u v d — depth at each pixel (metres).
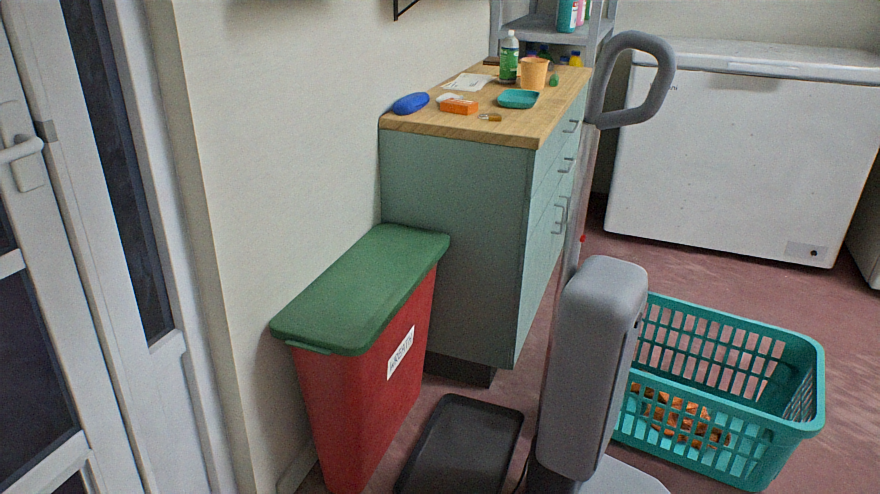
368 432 1.366
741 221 2.491
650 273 2.460
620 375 1.127
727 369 1.912
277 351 1.264
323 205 1.337
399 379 1.504
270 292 1.197
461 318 1.711
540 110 1.629
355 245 1.499
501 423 1.662
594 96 0.977
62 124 0.758
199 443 1.186
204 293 1.068
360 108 1.422
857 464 1.572
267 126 1.086
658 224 2.618
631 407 1.735
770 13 2.635
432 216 1.595
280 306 1.242
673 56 0.902
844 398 1.804
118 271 0.886
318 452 1.380
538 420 1.323
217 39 0.924
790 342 1.623
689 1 2.720
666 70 0.907
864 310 2.254
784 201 2.399
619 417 1.697
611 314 1.031
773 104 2.262
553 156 1.716
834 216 2.360
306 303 1.261
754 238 2.503
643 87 2.394
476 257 1.604
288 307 1.240
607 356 1.068
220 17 0.921
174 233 0.981
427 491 1.449
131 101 0.866
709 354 1.980
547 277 2.137
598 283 1.080
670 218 2.588
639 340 2.039
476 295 1.658
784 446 1.359
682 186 2.511
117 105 0.878
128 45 0.830
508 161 1.452
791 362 1.629
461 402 1.719
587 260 1.172
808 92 2.206
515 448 1.541
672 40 2.587
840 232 2.378
